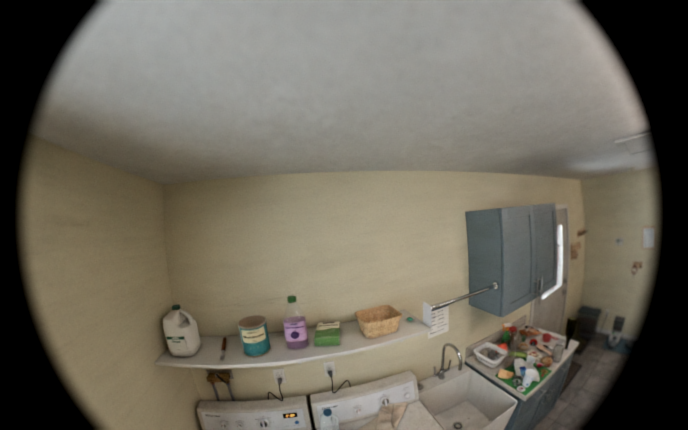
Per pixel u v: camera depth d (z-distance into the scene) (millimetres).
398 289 1249
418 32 270
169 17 169
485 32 243
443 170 1356
